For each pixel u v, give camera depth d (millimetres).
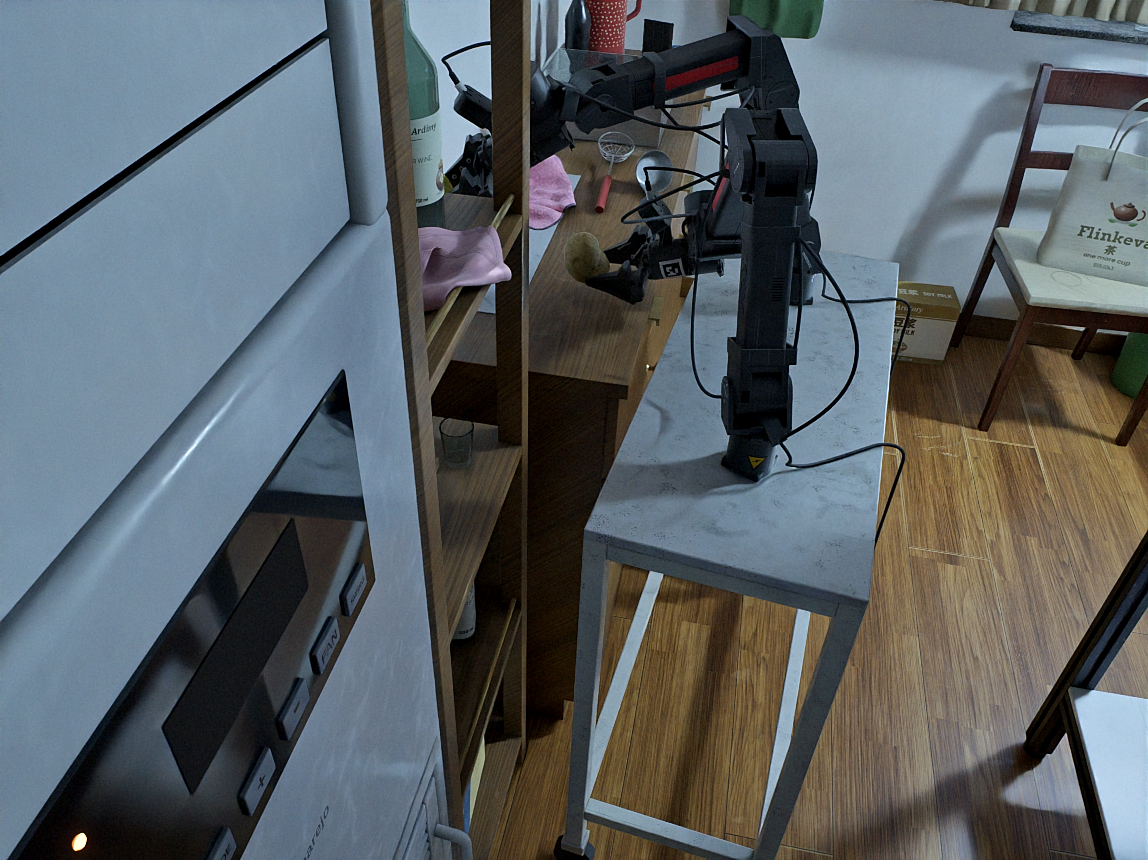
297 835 567
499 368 1182
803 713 1164
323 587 544
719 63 1197
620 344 1366
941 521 2323
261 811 502
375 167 530
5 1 263
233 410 412
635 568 2164
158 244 354
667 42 2117
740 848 1438
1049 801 1735
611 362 1329
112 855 362
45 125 286
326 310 493
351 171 518
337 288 503
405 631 737
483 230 972
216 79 375
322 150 482
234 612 436
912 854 1647
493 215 1038
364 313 548
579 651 1228
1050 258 2435
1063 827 1695
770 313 1082
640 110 1910
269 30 410
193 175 370
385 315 583
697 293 1517
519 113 970
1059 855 1653
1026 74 2498
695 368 1274
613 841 1649
